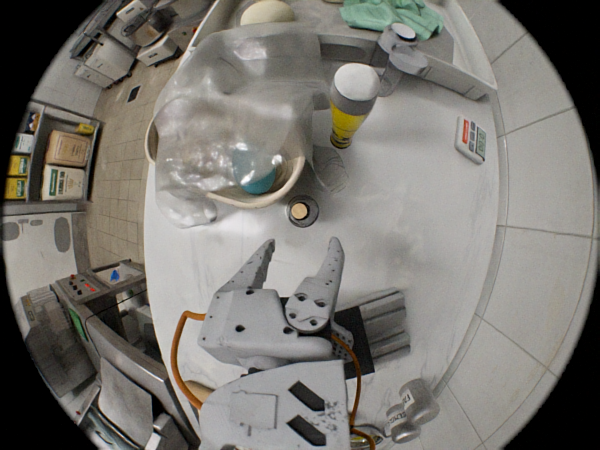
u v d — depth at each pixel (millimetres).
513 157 204
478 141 220
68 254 1149
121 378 378
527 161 168
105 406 268
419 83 242
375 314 244
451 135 246
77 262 1286
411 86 245
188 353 337
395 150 261
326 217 281
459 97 233
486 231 251
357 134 265
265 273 132
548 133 102
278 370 61
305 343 64
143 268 1371
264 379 58
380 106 256
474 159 233
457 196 255
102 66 807
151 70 1211
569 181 77
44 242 781
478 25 147
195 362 338
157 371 400
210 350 72
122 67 1025
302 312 76
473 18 146
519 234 196
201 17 693
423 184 260
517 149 189
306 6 232
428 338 279
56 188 854
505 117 201
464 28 160
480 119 232
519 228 198
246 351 68
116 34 650
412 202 265
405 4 180
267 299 83
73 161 1025
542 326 100
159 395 389
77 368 375
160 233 314
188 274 314
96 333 410
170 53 1037
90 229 1465
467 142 225
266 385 56
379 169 266
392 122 257
